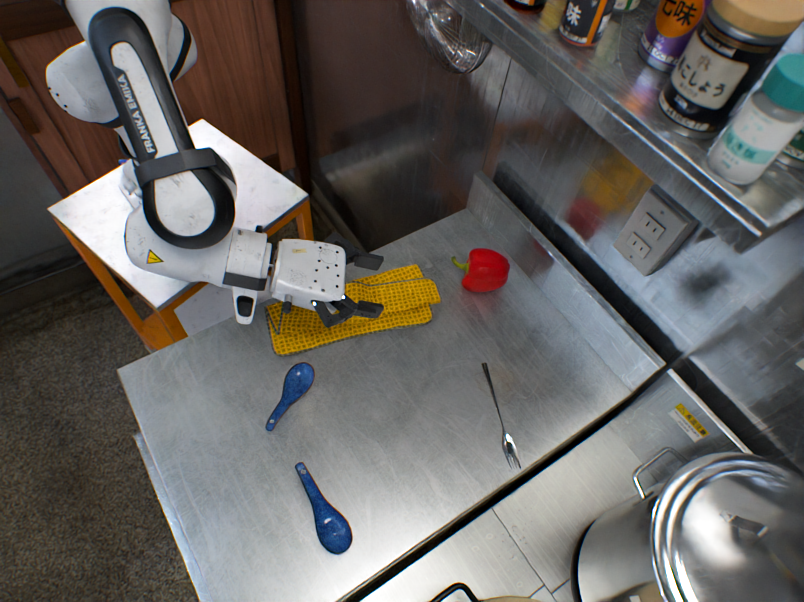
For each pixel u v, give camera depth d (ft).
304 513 2.582
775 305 2.215
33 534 4.767
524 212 3.395
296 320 3.092
